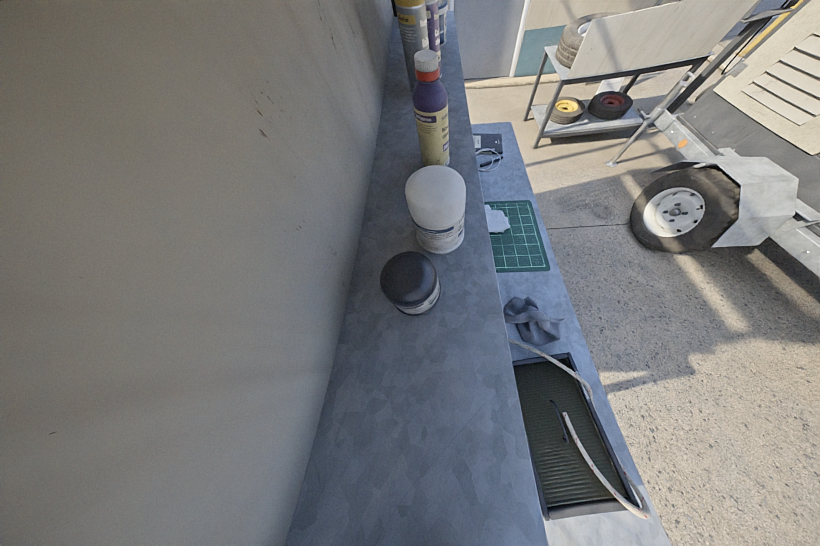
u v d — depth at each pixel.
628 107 2.258
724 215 1.289
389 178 0.426
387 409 0.243
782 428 1.247
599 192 2.057
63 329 0.100
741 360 1.380
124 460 0.115
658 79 2.931
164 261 0.124
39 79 0.103
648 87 2.864
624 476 0.478
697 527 1.085
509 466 0.220
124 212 0.114
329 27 0.323
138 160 0.120
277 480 0.193
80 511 0.108
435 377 0.255
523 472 0.218
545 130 2.287
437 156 0.389
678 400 1.281
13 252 0.093
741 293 1.569
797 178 1.209
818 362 1.387
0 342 0.092
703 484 1.141
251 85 0.184
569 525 0.483
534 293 0.716
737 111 1.474
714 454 1.189
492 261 0.329
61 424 0.101
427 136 0.355
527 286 0.729
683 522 1.088
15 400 0.094
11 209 0.094
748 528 1.095
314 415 0.233
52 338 0.099
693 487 1.135
